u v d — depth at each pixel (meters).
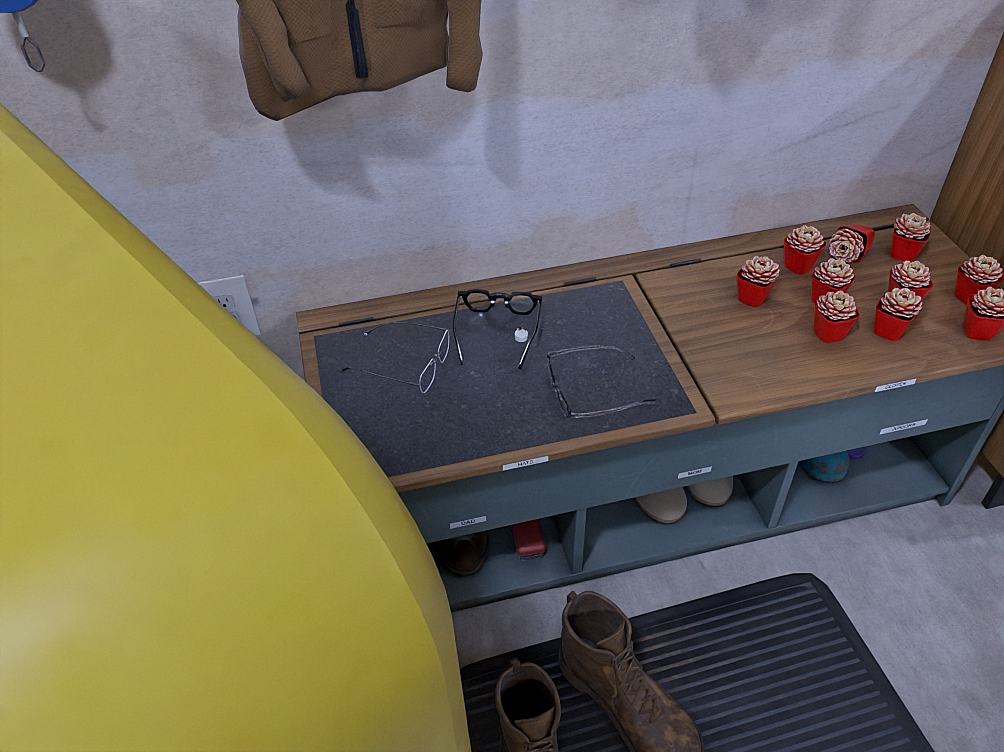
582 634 1.522
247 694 0.185
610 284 1.557
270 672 0.187
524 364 1.416
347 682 0.198
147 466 0.195
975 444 1.635
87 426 0.204
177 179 1.304
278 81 1.089
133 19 1.137
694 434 1.392
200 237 1.381
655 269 1.592
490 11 1.246
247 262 1.434
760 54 1.403
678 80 1.399
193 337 0.227
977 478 1.819
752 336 1.453
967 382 1.483
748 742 1.434
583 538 1.534
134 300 0.237
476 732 1.455
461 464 1.271
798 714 1.465
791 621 1.587
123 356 0.221
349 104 1.289
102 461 0.196
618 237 1.593
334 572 0.196
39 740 0.166
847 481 1.748
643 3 1.295
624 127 1.434
